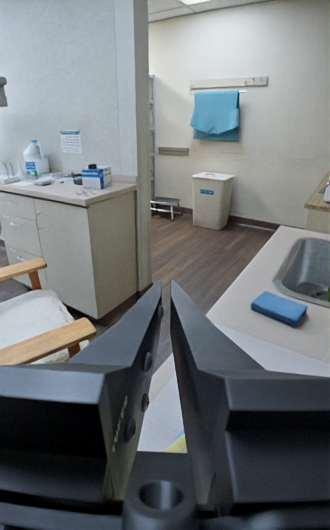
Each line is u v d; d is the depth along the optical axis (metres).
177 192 4.142
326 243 0.890
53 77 1.929
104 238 1.711
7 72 2.179
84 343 1.177
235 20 2.953
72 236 1.696
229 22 2.994
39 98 2.075
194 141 3.733
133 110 1.671
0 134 2.503
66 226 1.697
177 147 3.886
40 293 1.488
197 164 3.822
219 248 3.074
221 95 3.233
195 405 0.074
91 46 1.675
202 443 0.068
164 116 3.847
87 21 1.628
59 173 2.121
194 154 3.797
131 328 0.088
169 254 2.955
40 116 2.133
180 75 3.525
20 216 1.949
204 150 3.700
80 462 0.053
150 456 0.053
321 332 0.512
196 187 3.515
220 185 3.331
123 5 1.471
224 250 3.025
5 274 1.429
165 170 4.129
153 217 4.072
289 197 3.304
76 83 1.836
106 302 1.867
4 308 1.393
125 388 0.067
